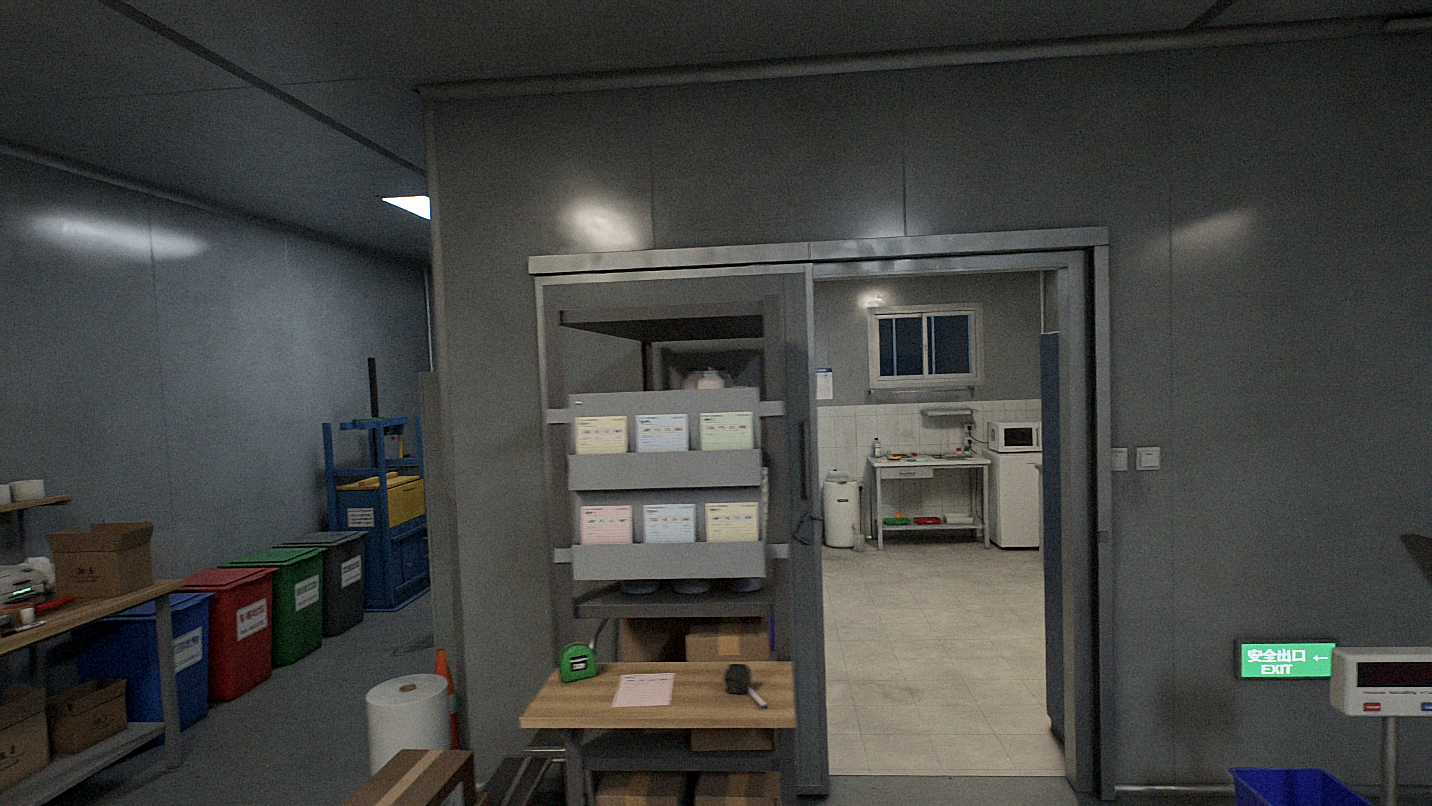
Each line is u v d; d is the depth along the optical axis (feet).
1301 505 9.298
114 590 10.388
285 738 12.011
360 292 20.932
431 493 12.806
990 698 12.424
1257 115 9.091
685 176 9.672
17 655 11.240
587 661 5.062
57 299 12.065
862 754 10.802
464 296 9.988
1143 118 9.196
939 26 8.626
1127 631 9.547
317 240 19.026
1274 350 9.223
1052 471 10.785
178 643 12.262
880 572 20.164
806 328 9.475
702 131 9.623
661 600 5.433
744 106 9.565
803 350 9.493
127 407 13.294
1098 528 9.297
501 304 9.954
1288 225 9.132
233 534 15.757
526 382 9.985
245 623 13.822
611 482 5.147
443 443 10.118
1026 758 10.521
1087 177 9.285
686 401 5.185
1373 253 9.074
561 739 8.338
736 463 5.072
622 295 9.636
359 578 17.617
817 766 9.772
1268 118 9.083
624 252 9.557
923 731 11.404
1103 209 9.290
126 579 10.497
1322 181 9.074
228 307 15.843
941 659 14.127
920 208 9.463
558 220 9.833
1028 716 11.749
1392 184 9.015
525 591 10.145
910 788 9.910
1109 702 9.400
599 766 5.447
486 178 9.877
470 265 9.958
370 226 18.393
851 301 23.781
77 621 9.508
